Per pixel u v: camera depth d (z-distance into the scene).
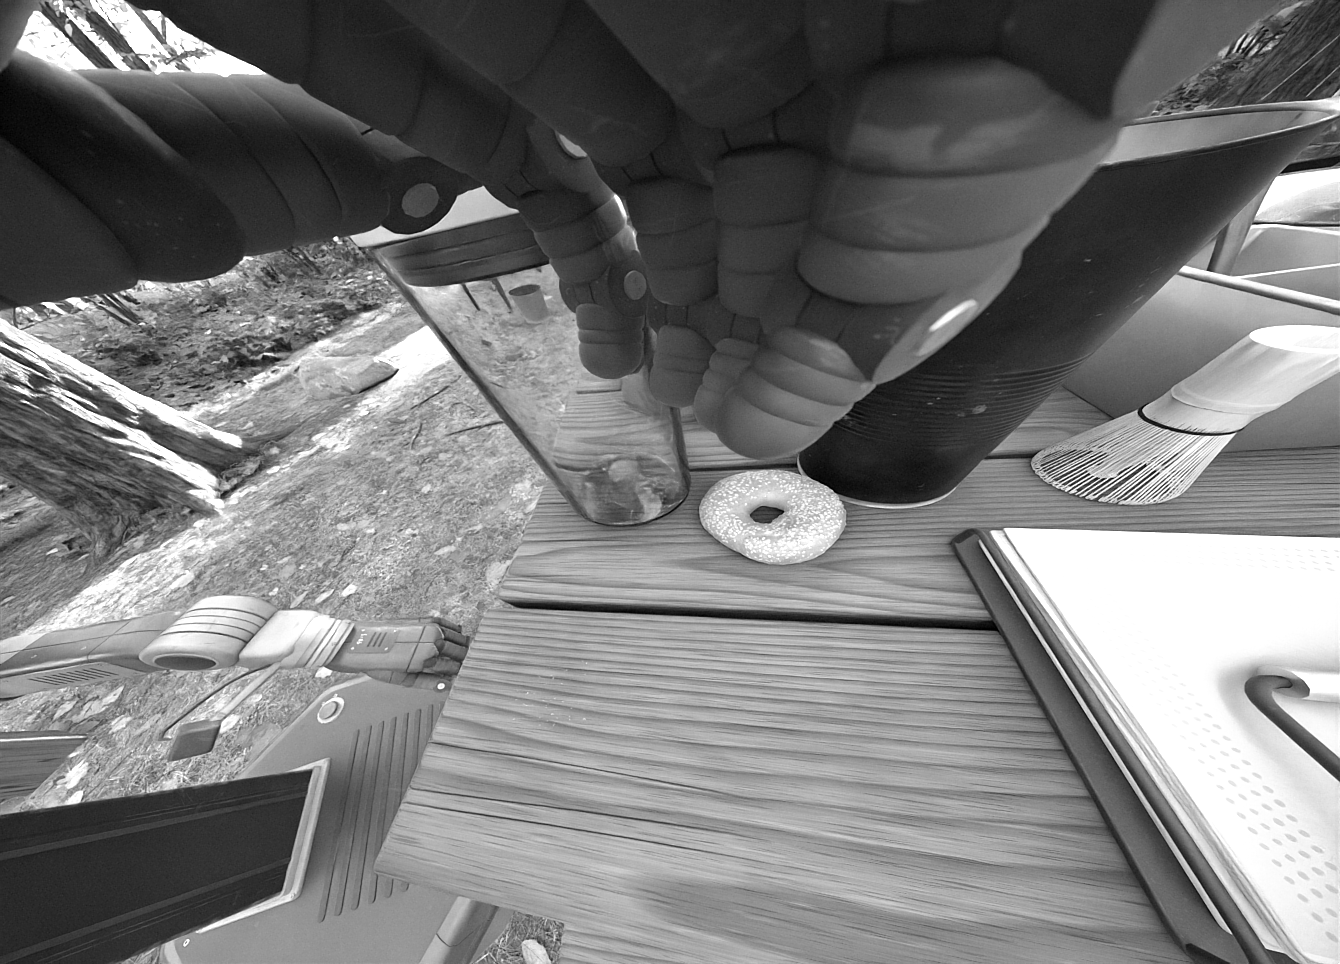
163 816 0.410
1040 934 0.110
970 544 0.202
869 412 0.179
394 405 2.219
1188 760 0.115
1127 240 0.099
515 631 0.217
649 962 0.284
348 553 1.286
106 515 1.626
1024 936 0.110
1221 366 0.156
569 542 0.262
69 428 1.450
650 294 0.065
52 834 0.344
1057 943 0.108
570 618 0.217
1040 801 0.130
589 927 0.128
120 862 0.370
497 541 1.195
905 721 0.153
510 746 0.173
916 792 0.137
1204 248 0.242
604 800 0.152
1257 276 0.195
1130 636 0.142
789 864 0.129
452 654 0.414
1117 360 0.247
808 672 0.173
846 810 0.137
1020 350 0.130
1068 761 0.136
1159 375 0.226
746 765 0.152
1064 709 0.144
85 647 0.317
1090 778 0.129
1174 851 0.113
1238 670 0.129
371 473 1.666
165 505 1.748
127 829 0.383
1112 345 0.249
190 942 0.460
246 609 0.346
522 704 0.186
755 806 0.142
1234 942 0.101
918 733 0.149
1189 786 0.111
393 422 2.012
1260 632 0.136
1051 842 0.122
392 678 0.375
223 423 2.543
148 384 3.687
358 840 0.506
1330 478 0.196
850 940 0.115
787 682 0.171
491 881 0.140
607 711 0.176
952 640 0.172
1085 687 0.132
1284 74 3.585
